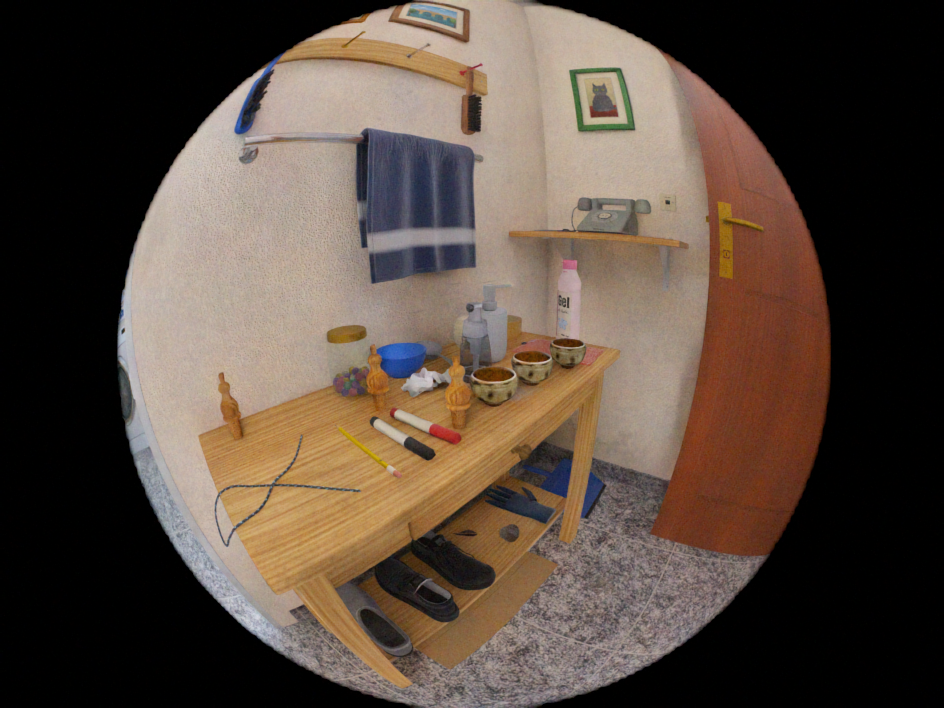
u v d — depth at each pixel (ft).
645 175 3.154
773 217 1.723
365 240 2.074
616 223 2.911
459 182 2.379
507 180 3.364
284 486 1.220
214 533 1.579
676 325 3.432
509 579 2.894
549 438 4.959
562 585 2.819
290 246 1.875
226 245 1.532
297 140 1.462
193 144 1.003
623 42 2.357
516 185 3.497
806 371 1.773
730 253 2.167
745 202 1.906
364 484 1.286
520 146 3.424
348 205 2.121
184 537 2.517
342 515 1.103
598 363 2.514
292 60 1.251
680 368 3.508
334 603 1.043
